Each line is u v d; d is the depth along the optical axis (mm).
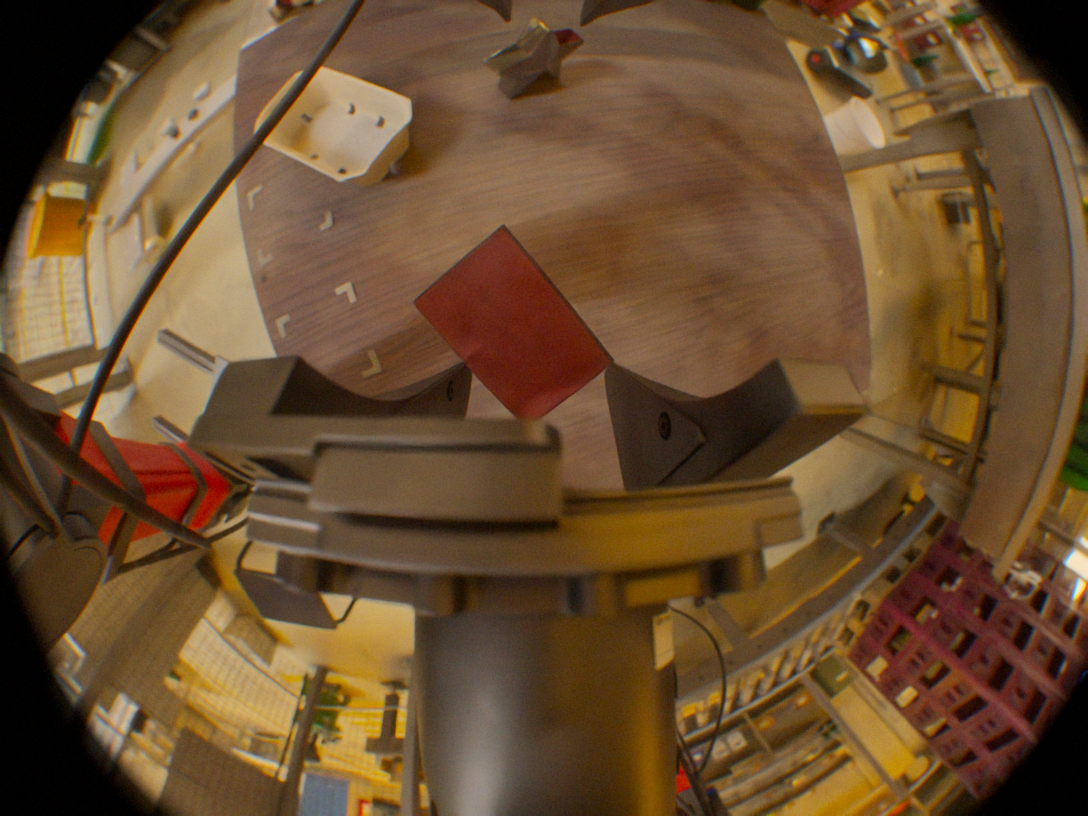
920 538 1248
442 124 270
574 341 134
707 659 1882
